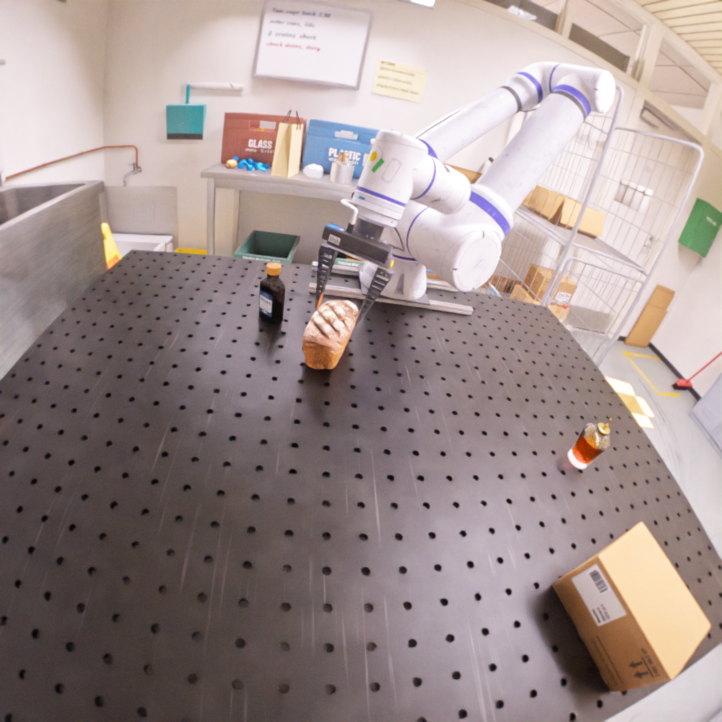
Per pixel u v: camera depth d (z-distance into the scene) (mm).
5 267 636
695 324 2419
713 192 1951
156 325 711
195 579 339
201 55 1422
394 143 542
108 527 353
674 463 1619
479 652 316
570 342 1035
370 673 288
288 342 756
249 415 573
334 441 566
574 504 524
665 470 617
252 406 591
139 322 706
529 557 438
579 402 777
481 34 1437
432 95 1679
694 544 447
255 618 320
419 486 522
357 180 1618
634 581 299
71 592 268
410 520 470
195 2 1215
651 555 330
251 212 2052
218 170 1386
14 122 882
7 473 346
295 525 433
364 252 597
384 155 554
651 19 1207
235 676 258
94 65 1247
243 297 870
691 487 1460
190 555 362
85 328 648
